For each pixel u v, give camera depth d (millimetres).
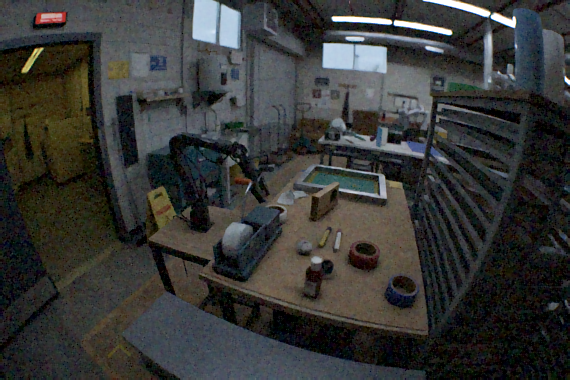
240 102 3630
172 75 2332
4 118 2438
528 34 267
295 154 5472
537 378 433
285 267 728
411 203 2551
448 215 696
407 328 488
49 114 3666
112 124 1776
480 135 521
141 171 2230
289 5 3988
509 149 362
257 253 744
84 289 1439
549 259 313
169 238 944
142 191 2284
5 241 819
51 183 3549
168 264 1920
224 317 791
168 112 2426
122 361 982
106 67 1535
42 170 3768
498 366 465
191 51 2492
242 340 601
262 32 2796
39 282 1094
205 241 946
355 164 4037
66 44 1105
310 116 6496
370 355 1174
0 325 589
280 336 1309
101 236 2172
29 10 606
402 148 2482
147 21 1753
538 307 367
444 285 588
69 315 1151
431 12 3029
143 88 2008
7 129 2591
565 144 233
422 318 507
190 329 616
